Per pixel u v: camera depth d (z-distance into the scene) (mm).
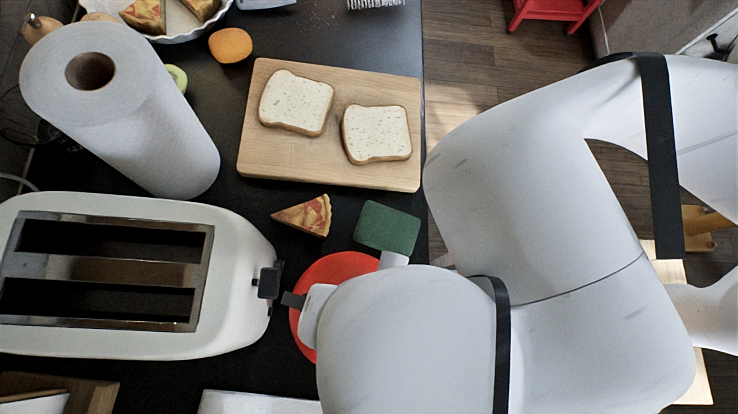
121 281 336
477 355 116
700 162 189
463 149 145
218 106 607
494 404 112
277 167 568
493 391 115
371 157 580
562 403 120
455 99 1777
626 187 1760
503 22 1962
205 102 606
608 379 122
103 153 389
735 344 454
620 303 125
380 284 123
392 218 556
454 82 1806
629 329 124
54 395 435
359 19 697
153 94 357
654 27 1530
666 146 139
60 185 537
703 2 1330
